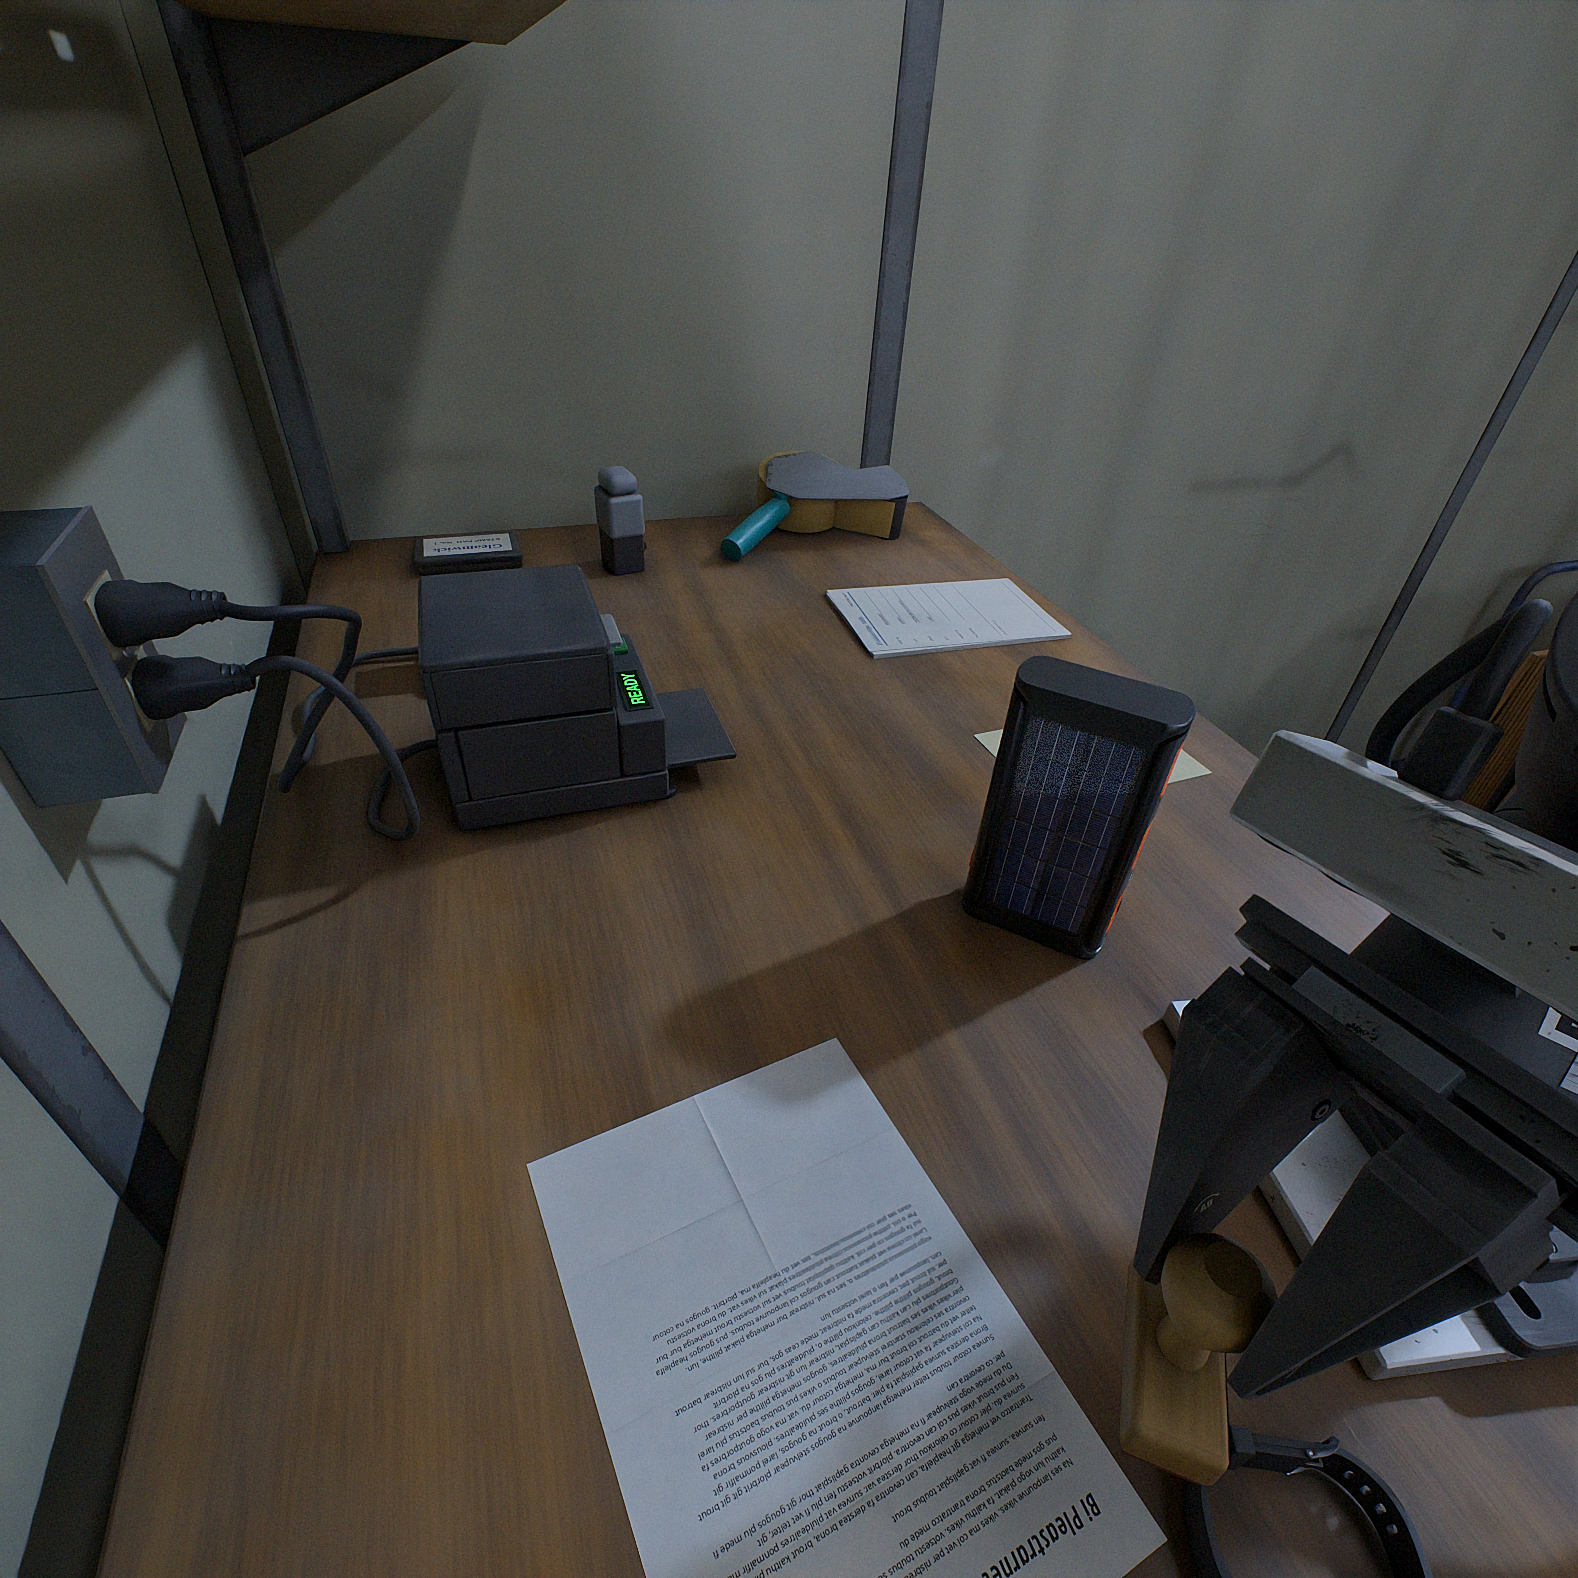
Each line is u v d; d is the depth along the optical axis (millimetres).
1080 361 1205
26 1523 316
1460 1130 196
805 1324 354
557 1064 445
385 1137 409
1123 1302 367
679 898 546
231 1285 354
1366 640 1786
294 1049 444
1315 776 200
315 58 721
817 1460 317
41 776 390
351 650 487
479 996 477
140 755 399
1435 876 178
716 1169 404
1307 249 1217
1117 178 1075
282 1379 329
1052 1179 410
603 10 827
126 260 639
